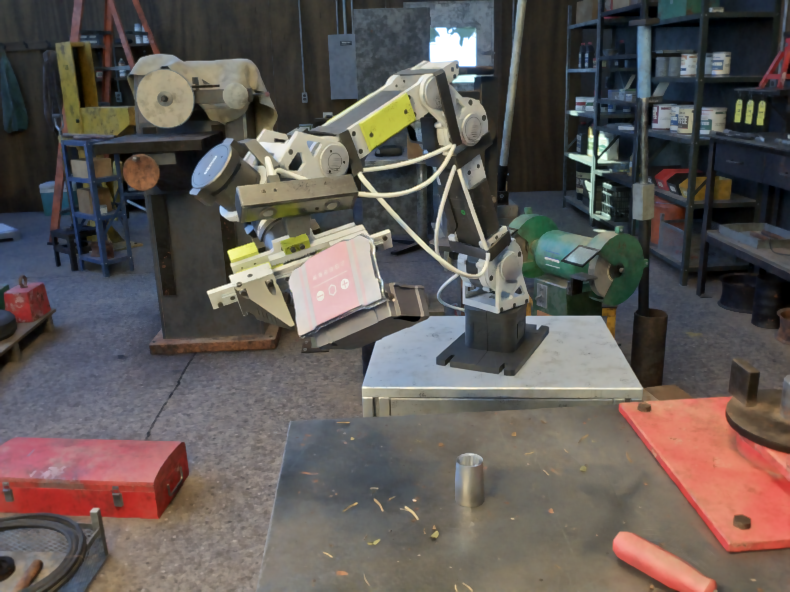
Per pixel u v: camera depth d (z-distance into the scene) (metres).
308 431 0.911
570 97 7.883
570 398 1.026
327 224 6.119
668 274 4.741
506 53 7.716
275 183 0.730
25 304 3.796
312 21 7.523
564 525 0.705
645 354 2.528
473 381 1.050
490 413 0.944
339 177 0.755
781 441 0.735
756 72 4.318
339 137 0.851
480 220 1.040
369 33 5.682
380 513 0.735
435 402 1.043
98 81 7.407
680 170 4.923
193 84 3.306
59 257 5.473
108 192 5.129
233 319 3.643
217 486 2.419
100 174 5.006
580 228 6.201
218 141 3.239
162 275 3.530
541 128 7.964
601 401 1.022
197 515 2.258
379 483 0.789
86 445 2.411
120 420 2.915
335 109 7.794
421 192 5.501
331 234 0.779
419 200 5.525
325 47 7.605
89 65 5.617
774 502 0.707
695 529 0.690
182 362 3.505
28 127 7.677
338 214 6.100
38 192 7.881
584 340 1.195
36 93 7.581
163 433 2.797
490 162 2.695
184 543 2.120
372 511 0.738
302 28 7.538
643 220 2.385
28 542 2.137
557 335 1.222
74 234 5.255
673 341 3.575
